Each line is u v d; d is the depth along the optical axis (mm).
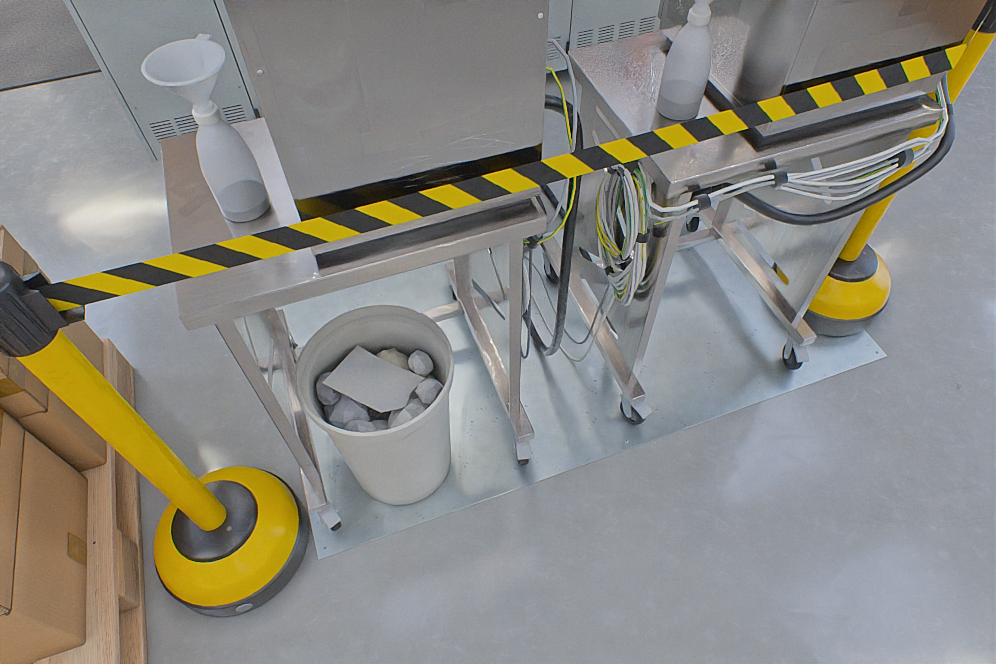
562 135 2391
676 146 1038
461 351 1829
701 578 1464
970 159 2295
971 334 1852
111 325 1894
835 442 1658
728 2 1104
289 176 847
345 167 865
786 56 1014
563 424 1692
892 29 1029
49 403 1310
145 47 1917
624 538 1518
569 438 1668
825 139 1141
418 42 768
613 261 1448
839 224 1470
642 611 1424
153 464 1117
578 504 1567
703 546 1506
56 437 1357
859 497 1572
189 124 2139
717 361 1803
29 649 1195
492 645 1386
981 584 1452
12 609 1079
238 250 876
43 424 1314
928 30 1060
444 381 1426
